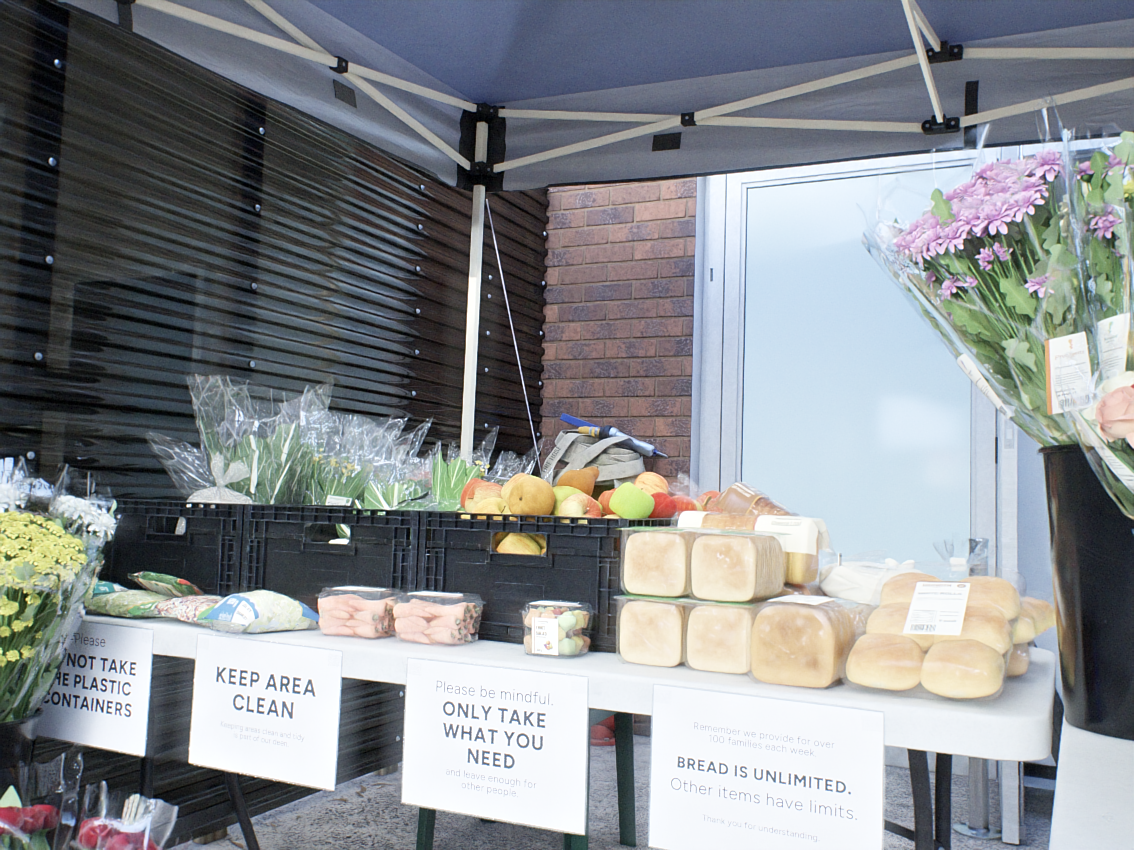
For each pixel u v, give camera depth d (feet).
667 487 6.215
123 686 5.984
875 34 9.587
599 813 10.793
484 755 4.952
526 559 5.598
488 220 14.175
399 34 10.120
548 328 15.562
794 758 4.331
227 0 8.525
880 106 9.910
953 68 9.622
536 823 4.809
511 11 10.335
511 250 15.944
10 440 7.759
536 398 15.445
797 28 9.682
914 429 13.542
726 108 10.412
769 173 14.548
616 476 13.761
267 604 5.657
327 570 6.147
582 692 4.762
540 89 11.396
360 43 10.015
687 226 14.733
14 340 7.795
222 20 8.263
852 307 14.010
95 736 6.045
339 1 9.379
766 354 14.466
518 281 15.845
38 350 7.970
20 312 7.837
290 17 9.199
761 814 4.370
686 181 14.799
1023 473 13.512
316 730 5.383
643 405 14.802
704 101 10.725
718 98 10.655
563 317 15.467
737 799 4.418
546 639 5.109
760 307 14.557
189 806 9.523
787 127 10.188
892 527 13.562
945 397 13.410
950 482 13.302
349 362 17.098
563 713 4.795
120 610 6.155
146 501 6.827
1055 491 3.925
